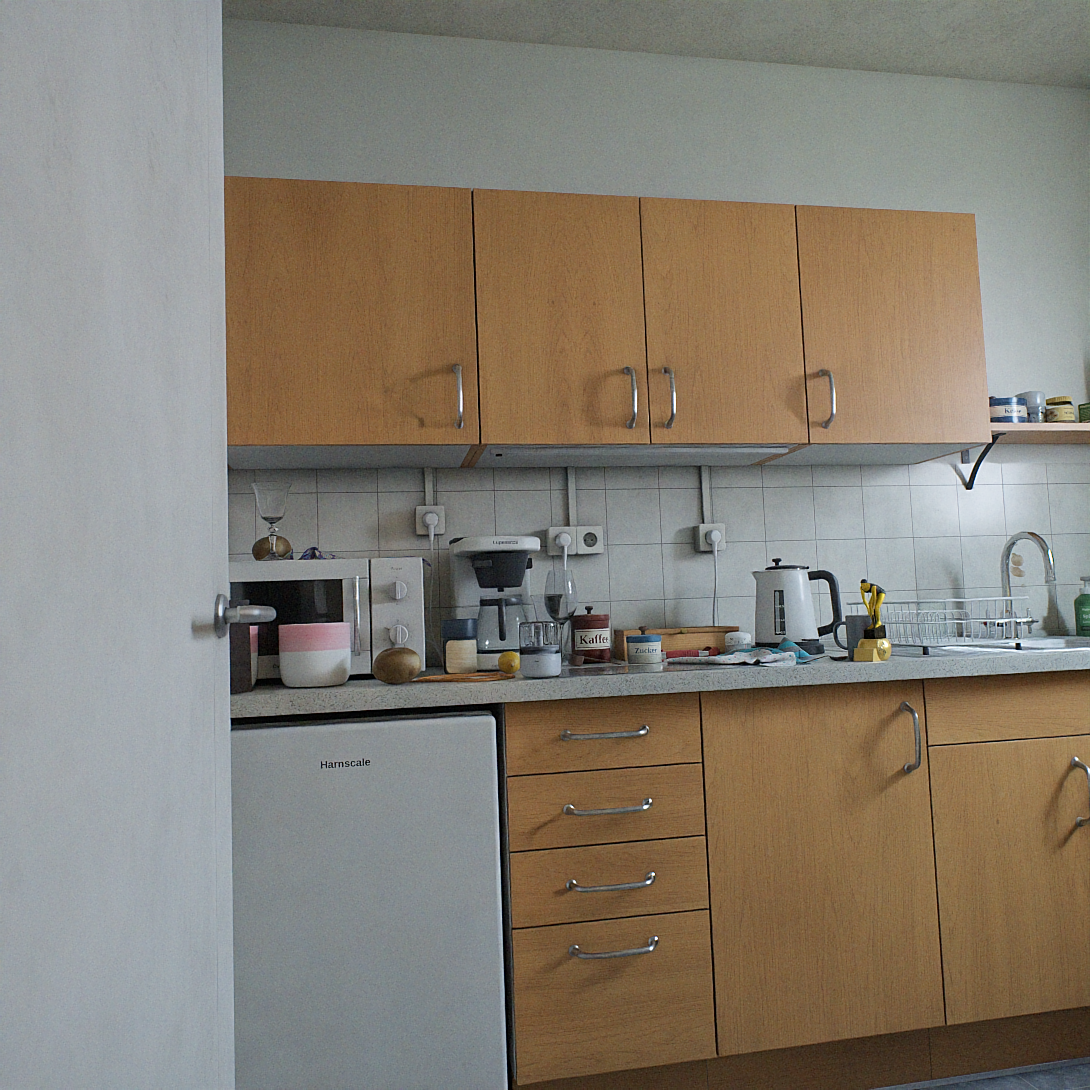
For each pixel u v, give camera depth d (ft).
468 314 6.724
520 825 5.692
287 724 5.560
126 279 2.441
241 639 5.581
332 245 6.575
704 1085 5.995
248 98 7.630
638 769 5.860
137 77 2.595
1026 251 8.940
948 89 8.917
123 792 2.302
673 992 5.790
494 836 5.535
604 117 8.217
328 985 5.289
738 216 7.195
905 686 6.256
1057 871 6.363
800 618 7.226
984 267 8.836
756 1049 5.862
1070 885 6.374
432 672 6.807
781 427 7.123
